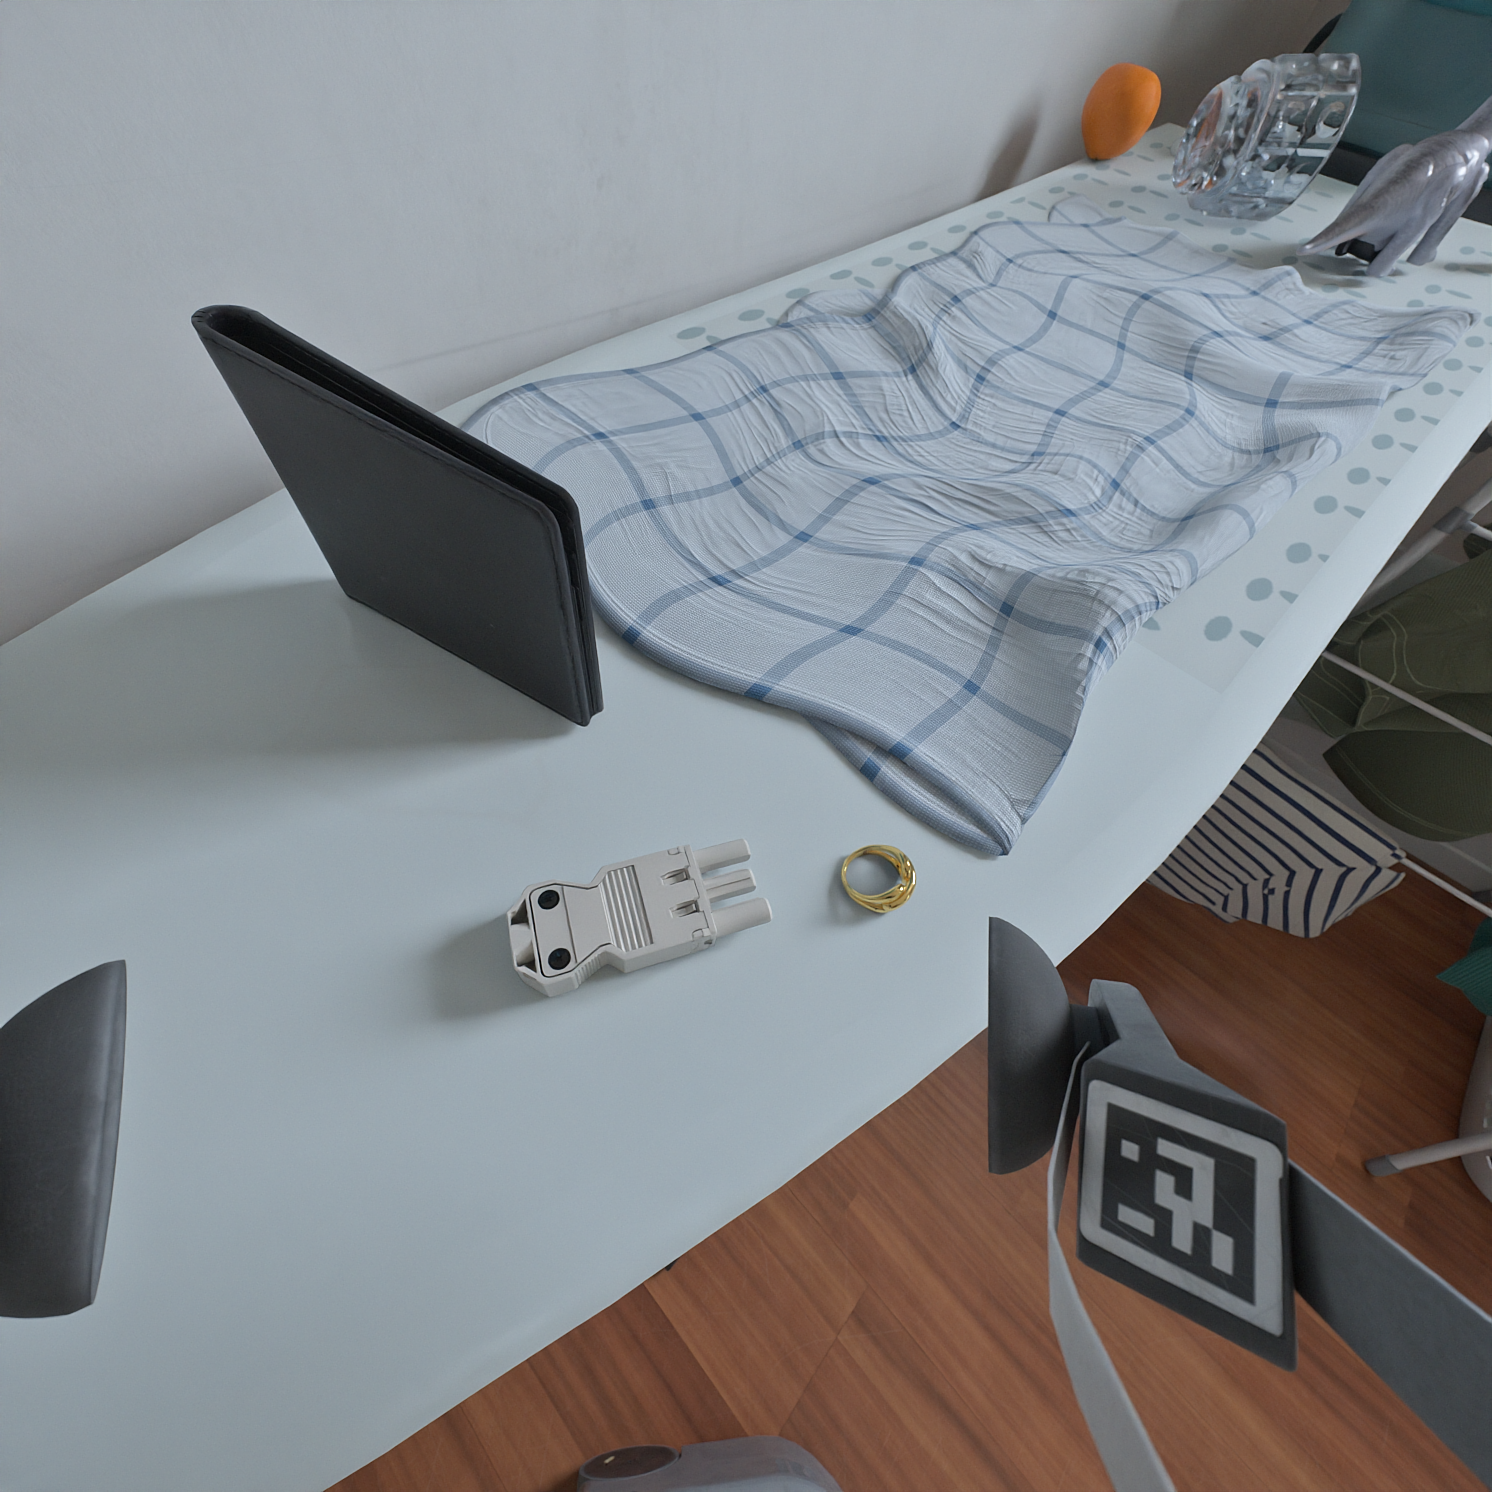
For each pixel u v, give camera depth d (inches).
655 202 16.01
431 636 9.41
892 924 8.21
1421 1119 43.18
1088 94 23.77
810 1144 6.97
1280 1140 2.98
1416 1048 45.58
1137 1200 3.23
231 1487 5.36
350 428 6.83
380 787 8.39
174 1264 5.90
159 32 9.85
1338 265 21.52
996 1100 3.91
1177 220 22.40
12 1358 5.58
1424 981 48.28
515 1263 6.10
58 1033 3.33
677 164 15.87
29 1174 3.09
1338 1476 34.00
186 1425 5.47
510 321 15.22
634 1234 6.31
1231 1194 3.04
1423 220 19.62
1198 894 41.56
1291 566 13.16
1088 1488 32.39
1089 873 8.97
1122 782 9.86
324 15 10.74
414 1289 5.94
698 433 13.08
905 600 11.22
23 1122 3.13
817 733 9.67
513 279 14.74
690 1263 34.50
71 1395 5.50
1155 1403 34.22
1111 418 15.18
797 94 17.09
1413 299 20.57
